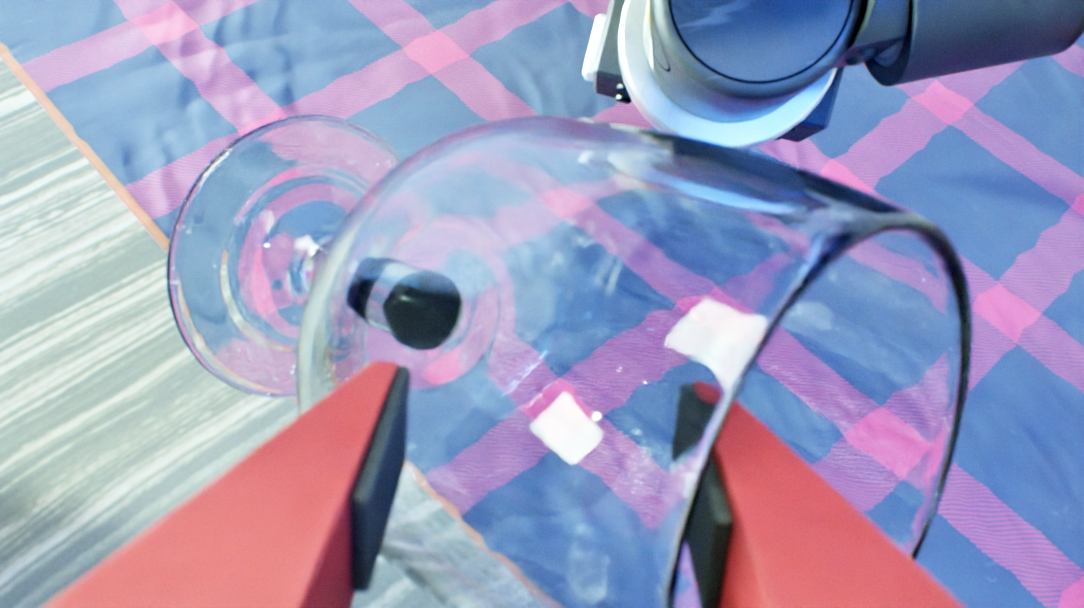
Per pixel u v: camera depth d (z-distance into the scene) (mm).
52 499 335
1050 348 420
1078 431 397
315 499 95
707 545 103
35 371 362
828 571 89
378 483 105
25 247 394
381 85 469
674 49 248
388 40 488
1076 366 416
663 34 249
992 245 451
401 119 457
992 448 387
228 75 461
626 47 301
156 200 414
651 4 255
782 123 300
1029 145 494
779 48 246
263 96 456
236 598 80
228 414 361
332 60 475
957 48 245
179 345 375
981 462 383
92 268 391
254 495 95
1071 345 422
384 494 110
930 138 489
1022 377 409
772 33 246
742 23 246
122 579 81
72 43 462
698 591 106
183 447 351
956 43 243
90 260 393
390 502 116
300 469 100
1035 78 526
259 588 81
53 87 445
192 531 89
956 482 377
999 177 478
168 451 350
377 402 117
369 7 501
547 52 496
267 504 94
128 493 339
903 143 485
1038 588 355
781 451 112
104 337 374
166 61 462
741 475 105
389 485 114
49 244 396
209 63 465
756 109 269
